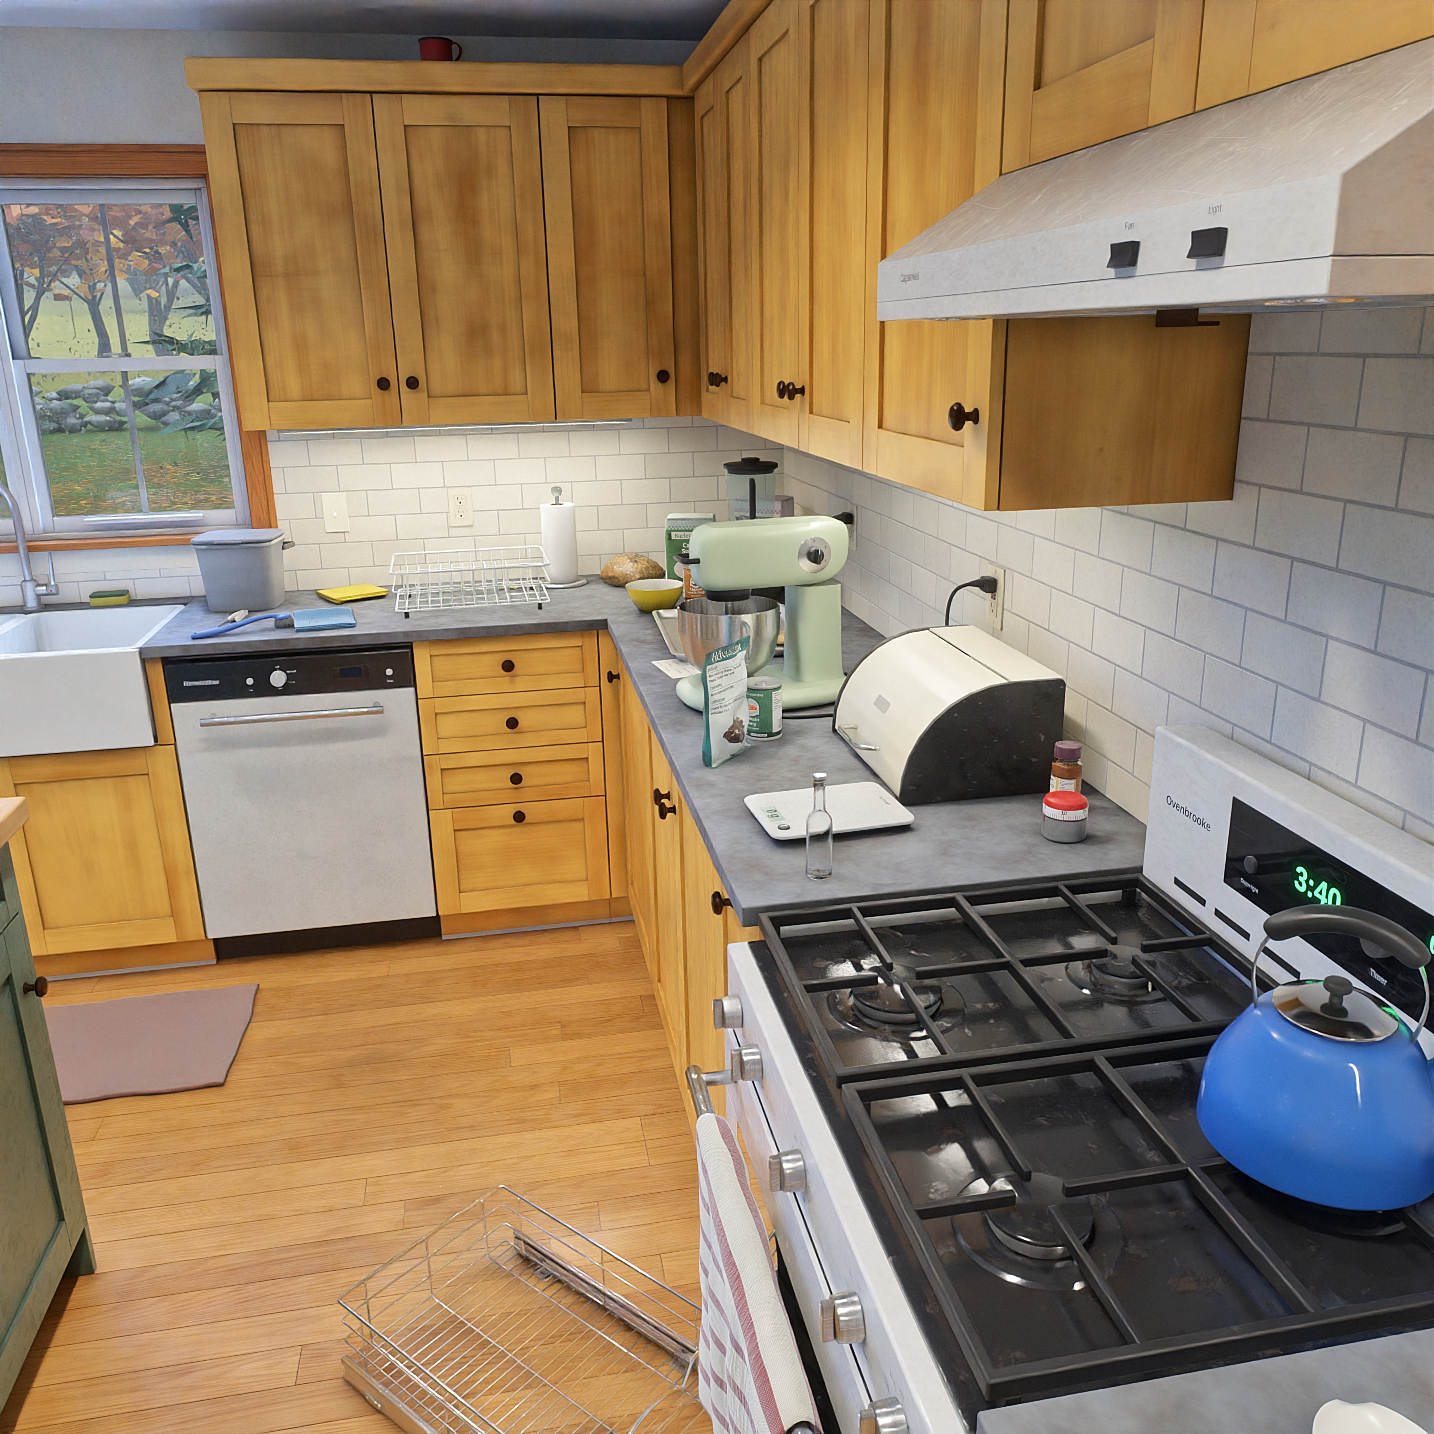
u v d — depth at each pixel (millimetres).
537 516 3638
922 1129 1155
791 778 1965
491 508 3606
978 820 1780
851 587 3116
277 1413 1894
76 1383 1957
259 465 3446
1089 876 1609
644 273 3197
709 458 3685
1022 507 1443
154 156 3180
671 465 3669
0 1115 1867
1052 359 1398
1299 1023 1010
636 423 3614
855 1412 1023
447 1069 2783
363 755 3132
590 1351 1998
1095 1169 1095
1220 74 928
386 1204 2350
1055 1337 913
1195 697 1599
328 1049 2872
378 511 3548
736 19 2410
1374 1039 987
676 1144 2507
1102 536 1812
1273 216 666
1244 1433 785
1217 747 1469
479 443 3546
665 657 2730
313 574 3565
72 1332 2059
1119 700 1798
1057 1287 959
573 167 3091
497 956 3291
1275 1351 896
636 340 3242
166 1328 2064
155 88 3149
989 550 2230
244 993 3110
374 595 3409
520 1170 2438
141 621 3403
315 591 3549
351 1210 2336
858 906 1522
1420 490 1186
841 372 1990
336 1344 2023
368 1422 1875
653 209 3148
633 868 3249
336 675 3055
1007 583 2162
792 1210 1220
